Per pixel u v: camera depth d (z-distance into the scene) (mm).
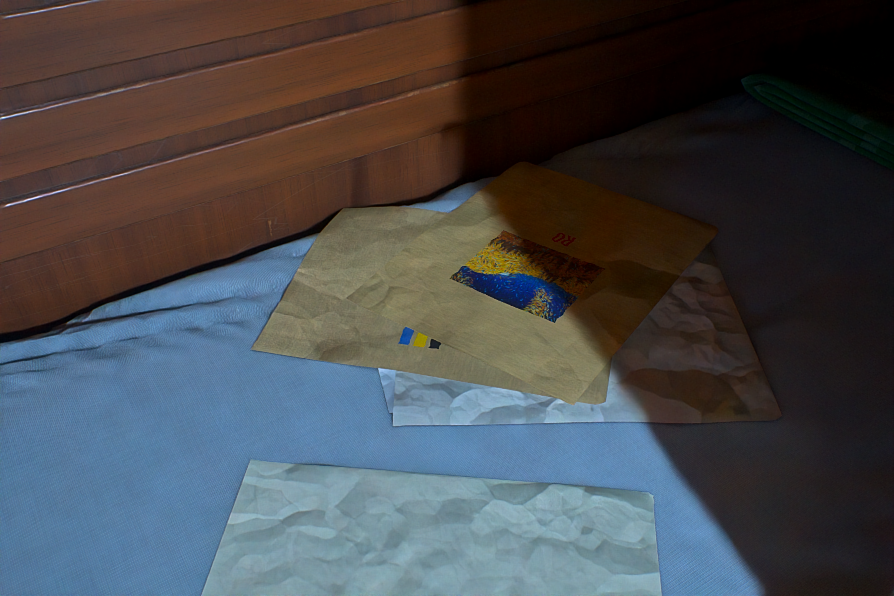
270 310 771
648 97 1073
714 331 730
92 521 592
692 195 904
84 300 811
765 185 918
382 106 857
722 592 548
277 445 643
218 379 697
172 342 739
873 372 696
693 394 677
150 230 806
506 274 799
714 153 978
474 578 553
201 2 704
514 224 860
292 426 657
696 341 720
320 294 783
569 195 903
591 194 905
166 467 628
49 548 576
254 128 804
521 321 744
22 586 553
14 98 678
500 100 935
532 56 935
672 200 897
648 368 697
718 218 870
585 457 630
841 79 1064
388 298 775
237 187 821
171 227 816
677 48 1039
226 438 649
